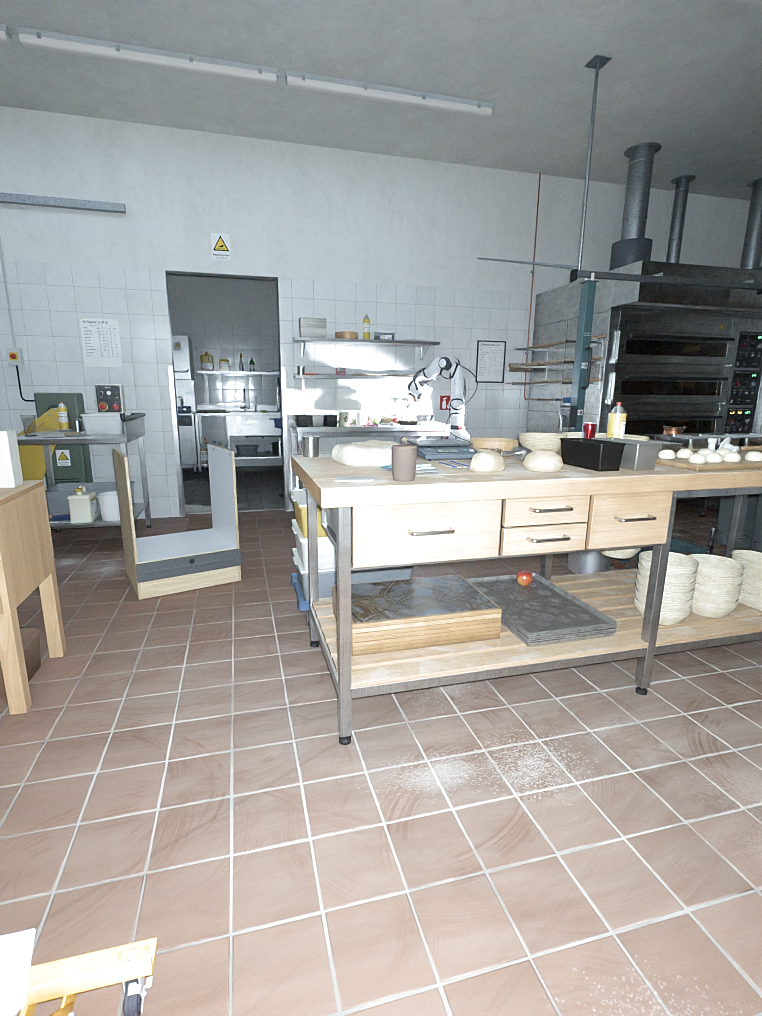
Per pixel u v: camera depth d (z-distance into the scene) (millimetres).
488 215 5036
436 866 1298
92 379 4483
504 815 1457
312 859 1317
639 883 1257
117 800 1500
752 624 2159
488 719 1885
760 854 1338
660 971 1065
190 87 3669
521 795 1532
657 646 2008
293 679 2142
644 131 4239
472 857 1324
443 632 1950
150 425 4682
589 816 1455
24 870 1279
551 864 1306
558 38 3140
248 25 3046
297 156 4504
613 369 4406
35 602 2906
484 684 2115
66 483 4243
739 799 1519
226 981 1041
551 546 1754
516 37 3133
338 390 5041
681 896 1223
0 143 3971
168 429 4728
